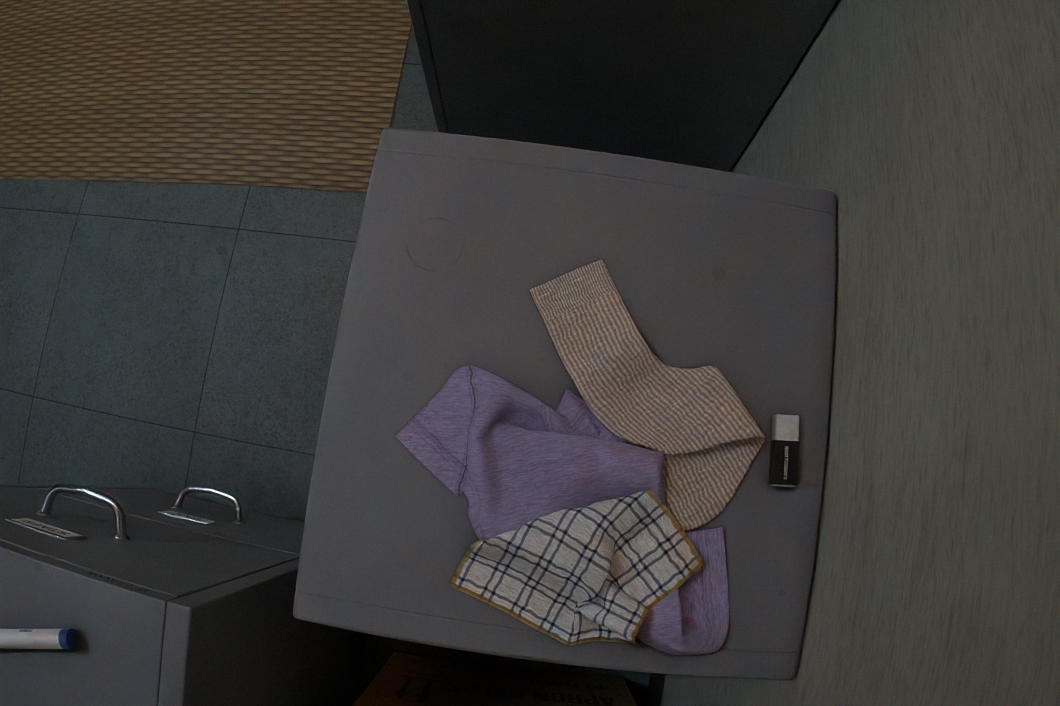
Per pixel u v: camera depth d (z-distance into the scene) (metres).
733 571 0.551
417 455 0.569
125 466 1.177
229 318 1.233
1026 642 0.272
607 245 0.607
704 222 0.612
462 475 0.566
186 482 1.172
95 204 1.284
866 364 0.528
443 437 0.572
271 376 1.211
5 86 1.350
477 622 0.544
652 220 0.612
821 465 0.568
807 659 0.530
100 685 0.445
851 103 0.605
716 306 0.596
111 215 1.278
